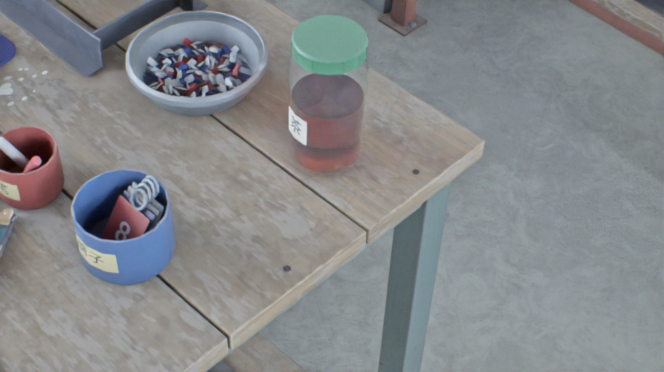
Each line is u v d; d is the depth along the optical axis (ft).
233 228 3.456
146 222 3.275
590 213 7.115
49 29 4.077
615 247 6.923
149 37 3.913
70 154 3.647
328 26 3.372
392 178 3.628
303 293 3.375
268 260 3.374
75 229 3.214
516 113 7.734
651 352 6.370
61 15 3.959
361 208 3.533
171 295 3.267
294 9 8.433
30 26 4.088
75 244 3.383
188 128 3.751
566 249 6.899
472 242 6.912
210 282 3.307
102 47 3.982
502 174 7.323
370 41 8.204
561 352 6.358
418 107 3.864
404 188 3.600
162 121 3.770
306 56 3.278
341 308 6.526
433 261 4.187
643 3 6.730
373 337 6.392
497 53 8.173
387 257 6.805
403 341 4.465
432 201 3.879
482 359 6.310
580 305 6.599
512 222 7.037
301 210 3.518
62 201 3.502
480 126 7.628
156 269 3.296
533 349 6.368
